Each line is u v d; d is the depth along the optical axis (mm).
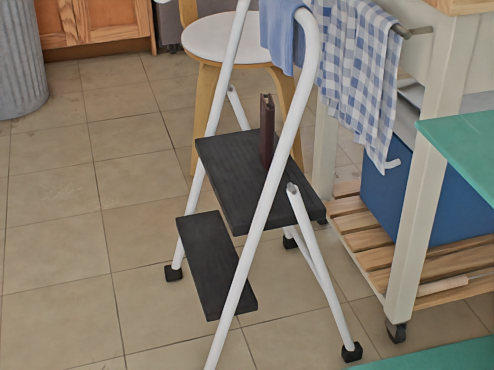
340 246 1770
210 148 1371
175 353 1459
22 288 1649
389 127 1175
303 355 1448
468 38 999
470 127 923
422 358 1417
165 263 1723
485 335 1487
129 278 1675
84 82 2711
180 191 2011
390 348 1460
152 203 1958
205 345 1478
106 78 2741
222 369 1419
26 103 2447
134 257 1746
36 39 2407
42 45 2752
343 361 1431
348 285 1639
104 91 2633
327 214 1726
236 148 1371
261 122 1285
